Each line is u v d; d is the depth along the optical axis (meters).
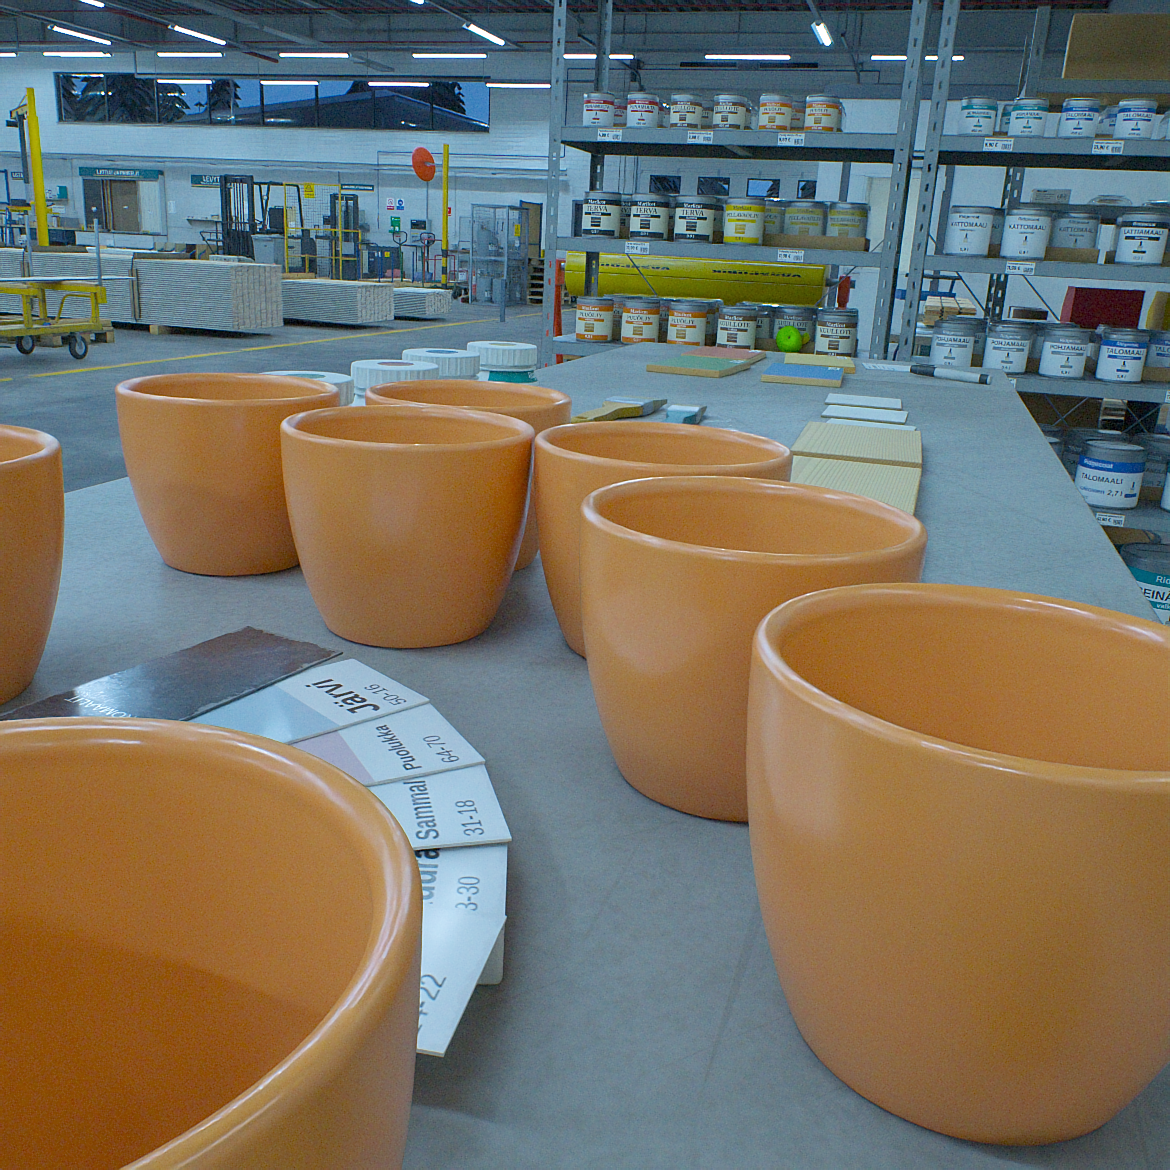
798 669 0.285
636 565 0.344
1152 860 0.199
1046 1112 0.231
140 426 0.572
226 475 0.573
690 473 0.453
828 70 22.574
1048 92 3.369
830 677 0.298
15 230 29.507
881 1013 0.231
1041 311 3.598
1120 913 0.203
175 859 0.199
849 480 0.891
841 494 0.420
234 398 0.668
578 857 0.347
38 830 0.195
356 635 0.513
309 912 0.186
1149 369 2.998
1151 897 0.202
